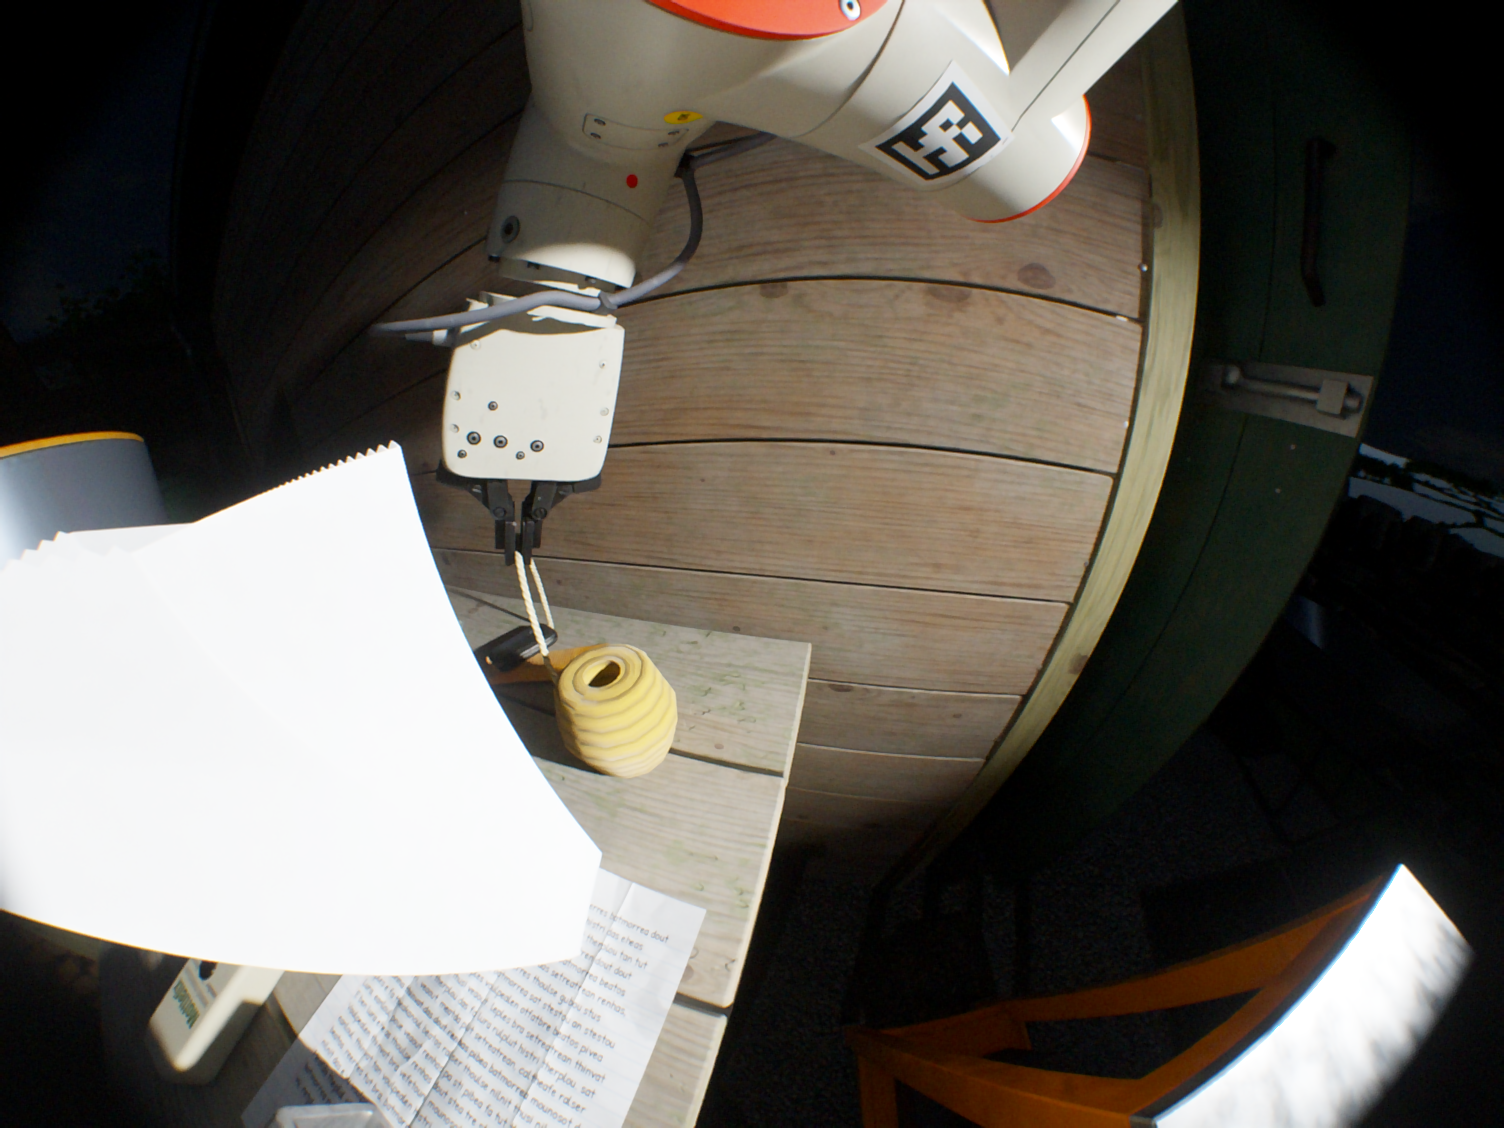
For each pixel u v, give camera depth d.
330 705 0.052
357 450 0.403
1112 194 0.097
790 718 0.247
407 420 0.341
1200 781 0.589
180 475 0.334
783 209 0.172
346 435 0.396
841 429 0.240
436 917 0.055
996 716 0.326
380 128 0.136
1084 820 0.398
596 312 0.142
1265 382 0.129
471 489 0.183
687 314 0.224
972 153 0.060
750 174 0.162
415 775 0.069
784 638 0.345
